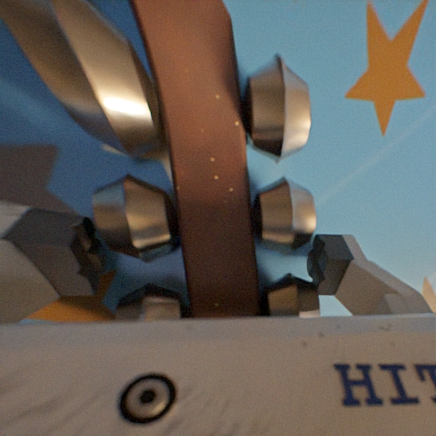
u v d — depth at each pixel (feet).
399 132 0.387
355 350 0.182
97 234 0.316
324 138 0.363
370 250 0.401
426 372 0.182
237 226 0.294
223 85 0.274
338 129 0.366
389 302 0.259
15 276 0.234
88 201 0.311
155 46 0.261
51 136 0.300
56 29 0.230
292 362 0.167
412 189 0.403
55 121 0.300
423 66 0.382
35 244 0.228
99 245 0.290
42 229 0.239
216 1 0.269
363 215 0.391
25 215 0.245
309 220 0.297
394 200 0.399
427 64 0.383
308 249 0.378
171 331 0.166
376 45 0.364
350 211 0.385
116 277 0.327
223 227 0.291
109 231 0.254
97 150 0.308
